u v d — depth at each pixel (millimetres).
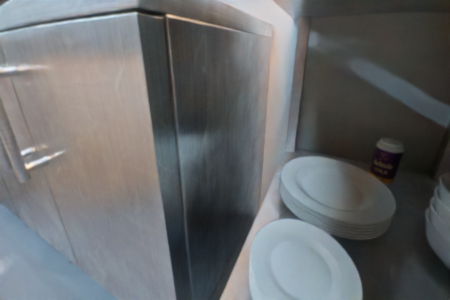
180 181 353
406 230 446
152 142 280
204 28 344
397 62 618
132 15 227
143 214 352
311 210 430
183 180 355
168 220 336
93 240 508
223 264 625
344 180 544
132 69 254
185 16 296
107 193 392
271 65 796
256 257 320
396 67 622
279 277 302
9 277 906
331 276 302
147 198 330
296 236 364
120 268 482
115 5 234
